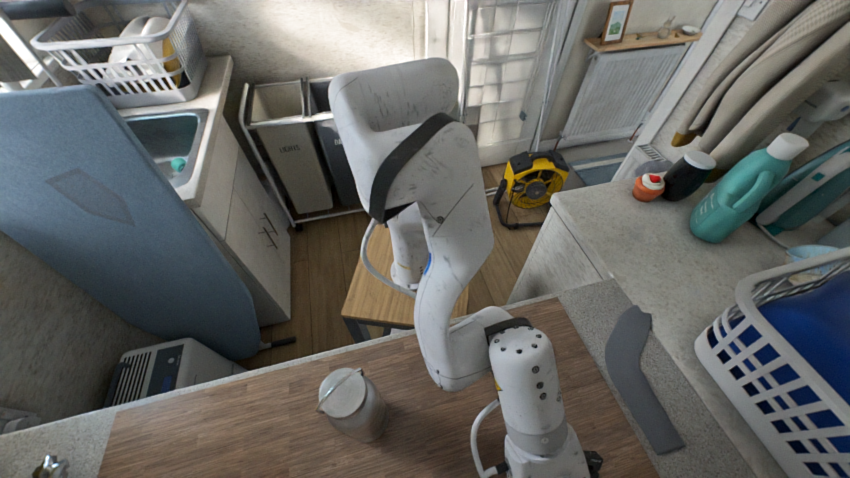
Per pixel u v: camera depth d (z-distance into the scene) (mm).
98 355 1024
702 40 1090
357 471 511
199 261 947
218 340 1222
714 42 1057
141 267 907
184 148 1254
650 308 702
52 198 720
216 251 945
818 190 752
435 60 402
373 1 1461
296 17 1430
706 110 873
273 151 1508
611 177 2319
